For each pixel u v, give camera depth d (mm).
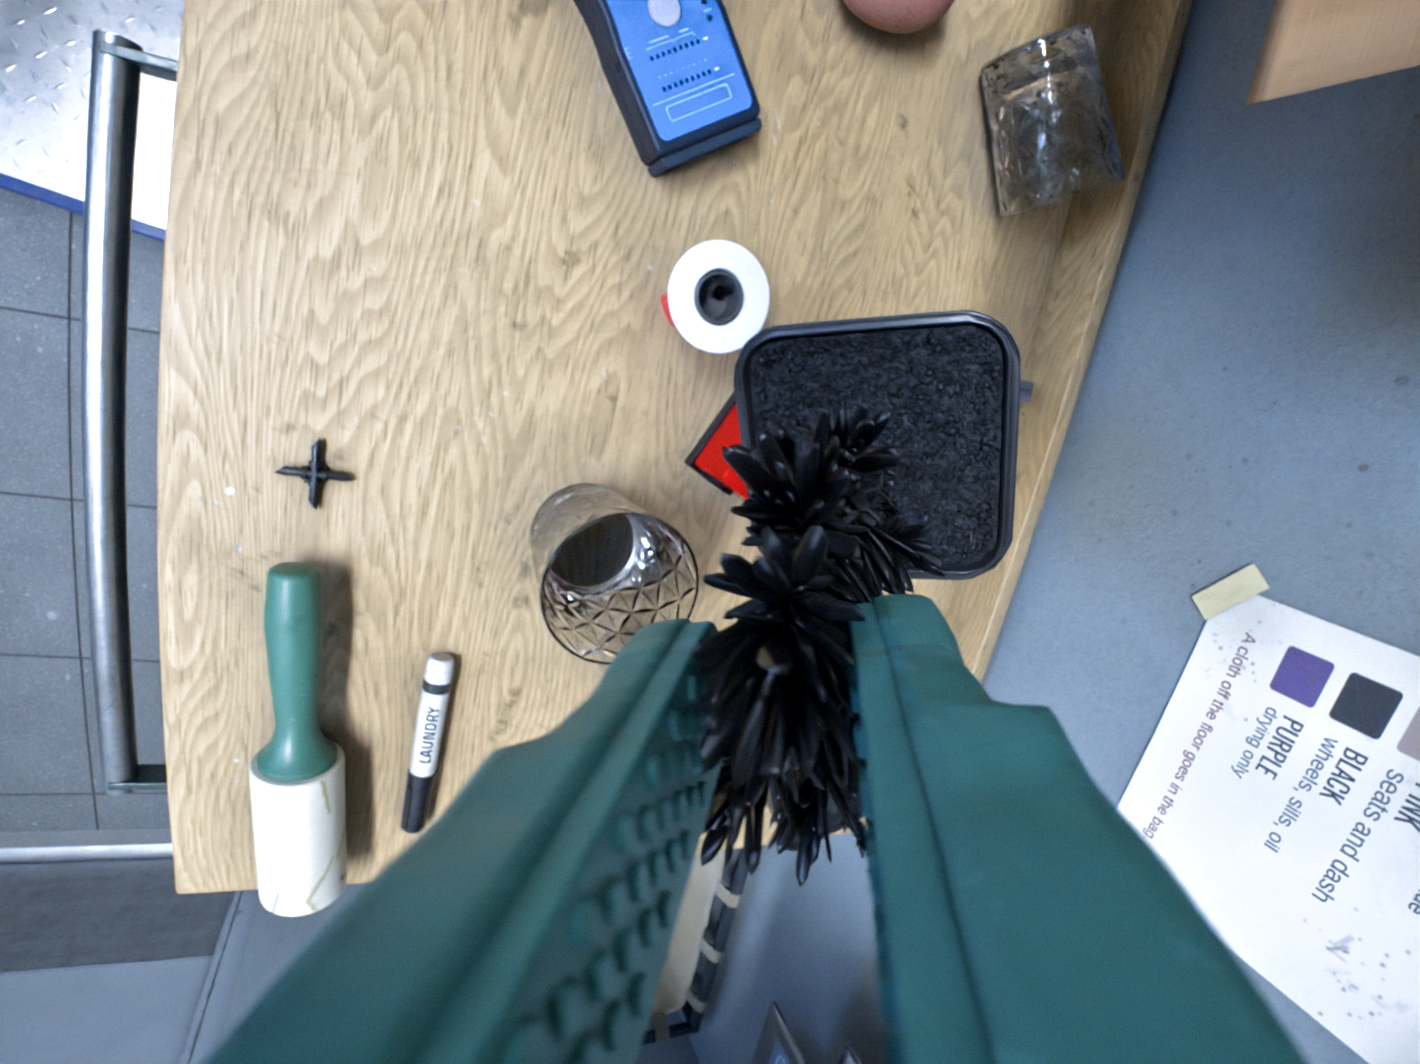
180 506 317
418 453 357
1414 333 305
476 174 324
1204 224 411
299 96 282
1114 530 459
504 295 349
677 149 332
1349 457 329
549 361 370
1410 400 306
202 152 274
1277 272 368
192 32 258
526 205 338
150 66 299
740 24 348
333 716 384
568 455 392
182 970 979
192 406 305
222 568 334
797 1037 736
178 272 285
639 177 356
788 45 362
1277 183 369
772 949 807
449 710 413
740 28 349
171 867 1159
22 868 1059
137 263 898
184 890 378
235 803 375
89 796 1098
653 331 388
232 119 274
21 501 926
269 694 364
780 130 377
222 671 350
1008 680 532
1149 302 445
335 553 356
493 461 376
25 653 989
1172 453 423
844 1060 471
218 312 297
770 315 414
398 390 343
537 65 317
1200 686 390
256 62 271
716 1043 912
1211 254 406
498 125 320
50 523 952
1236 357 388
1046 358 491
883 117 399
